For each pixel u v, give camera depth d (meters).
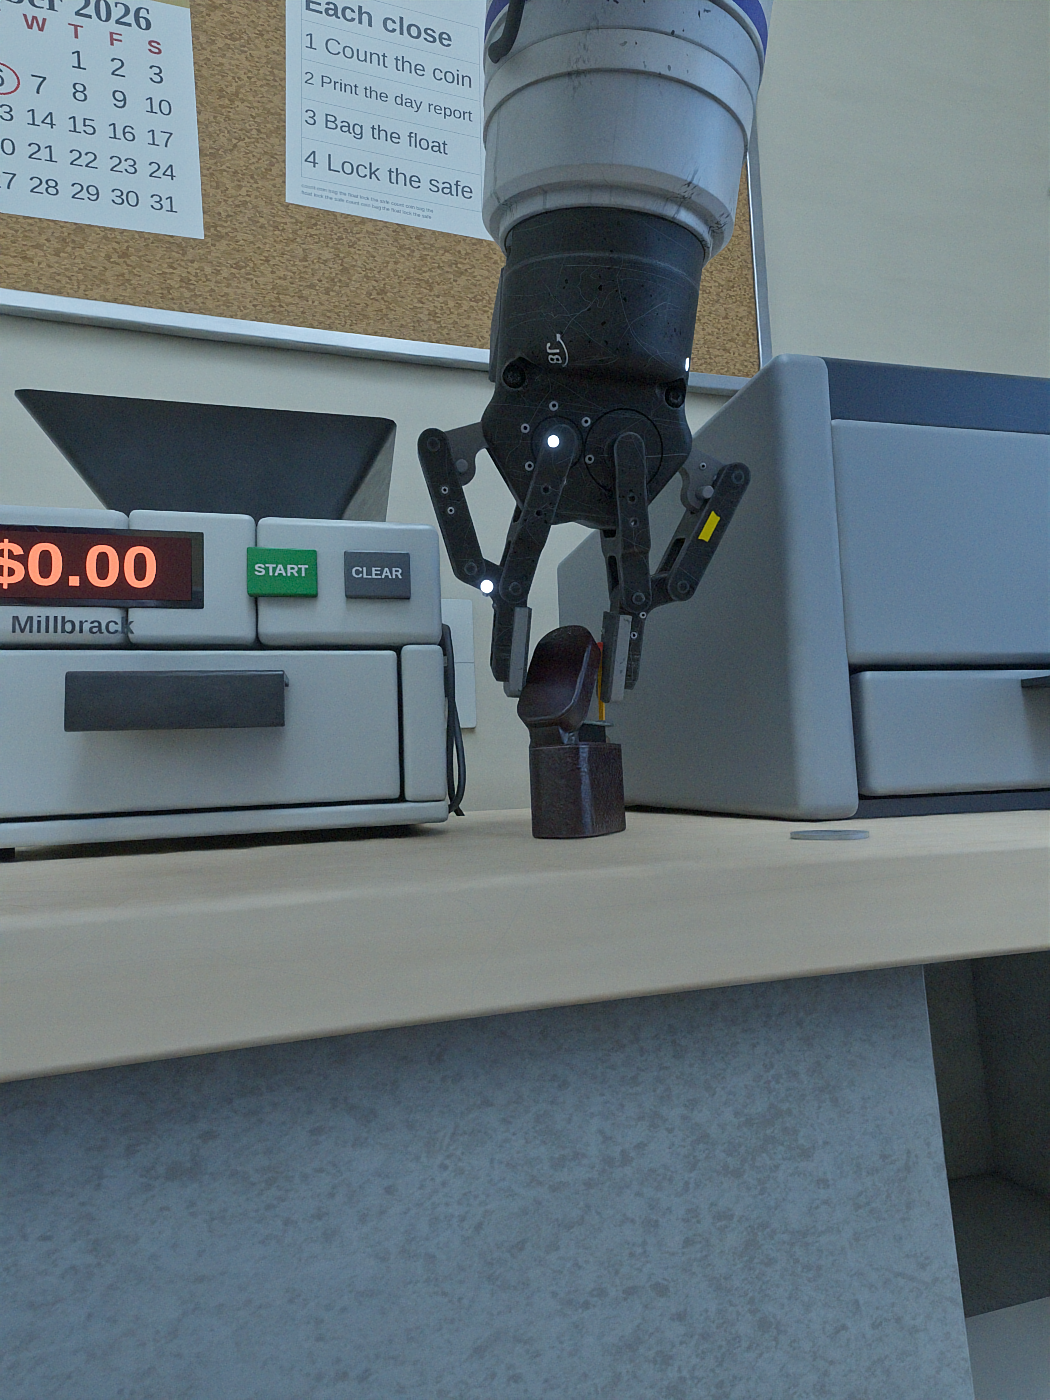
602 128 0.243
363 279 0.729
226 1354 0.176
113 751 0.320
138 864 0.268
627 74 0.240
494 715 0.726
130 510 0.426
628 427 0.295
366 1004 0.169
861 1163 0.223
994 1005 0.788
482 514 0.746
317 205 0.725
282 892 0.169
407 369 0.743
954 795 0.359
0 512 0.322
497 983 0.177
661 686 0.467
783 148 0.893
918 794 0.379
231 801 0.329
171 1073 0.179
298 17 0.741
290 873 0.210
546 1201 0.198
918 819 0.324
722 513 0.305
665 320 0.268
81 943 0.156
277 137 0.723
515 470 0.292
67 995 0.154
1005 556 0.365
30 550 0.321
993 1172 0.788
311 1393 0.180
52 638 0.322
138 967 0.158
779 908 0.198
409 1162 0.191
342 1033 0.168
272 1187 0.182
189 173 0.697
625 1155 0.205
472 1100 0.196
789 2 0.918
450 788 0.594
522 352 0.275
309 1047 0.188
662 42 0.238
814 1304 0.214
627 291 0.260
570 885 0.184
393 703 0.349
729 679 0.387
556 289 0.263
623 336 0.263
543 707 0.296
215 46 0.718
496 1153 0.196
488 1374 0.190
